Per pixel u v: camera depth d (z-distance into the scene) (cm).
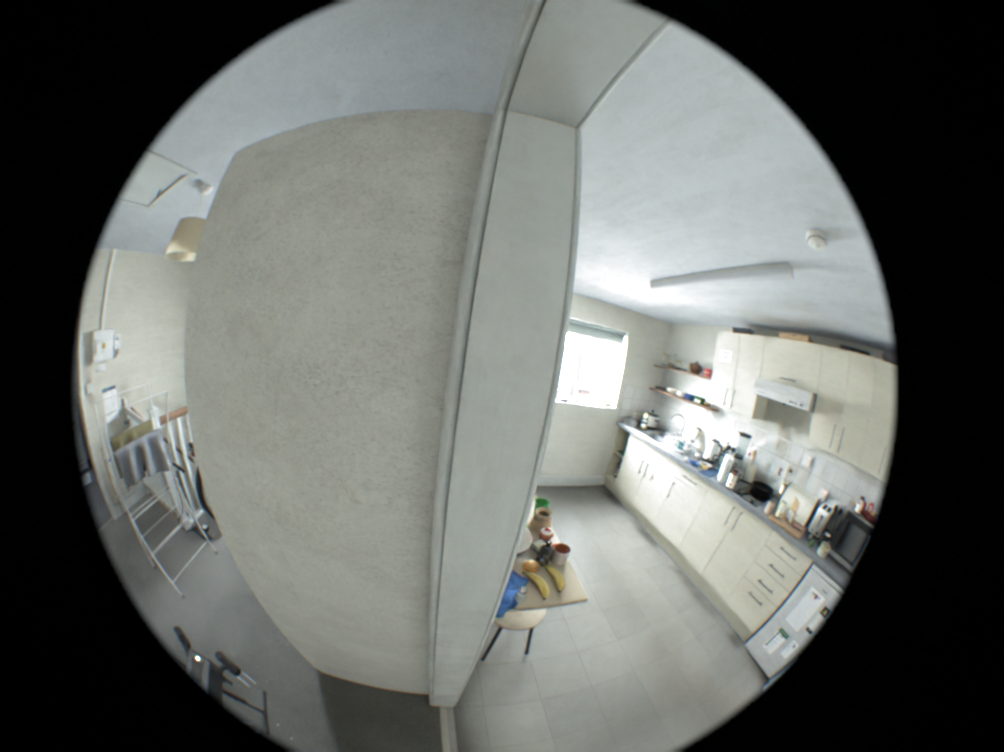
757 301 108.8
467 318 29.1
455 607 37.4
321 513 39.7
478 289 28.1
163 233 54.8
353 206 31.0
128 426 66.0
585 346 308.5
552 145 24.9
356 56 17.5
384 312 35.0
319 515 39.8
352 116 26.1
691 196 56.6
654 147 42.3
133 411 74.5
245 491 37.3
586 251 148.9
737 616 73.5
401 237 33.1
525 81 16.4
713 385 194.9
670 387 295.6
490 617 39.7
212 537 105.4
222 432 34.6
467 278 28.3
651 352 306.8
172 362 137.6
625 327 296.6
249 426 35.3
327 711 33.0
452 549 34.3
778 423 129.4
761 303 107.7
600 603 140.0
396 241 33.1
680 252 103.8
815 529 47.0
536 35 7.8
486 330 29.1
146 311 83.9
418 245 33.6
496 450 31.8
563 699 63.4
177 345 142.8
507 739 37.7
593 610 134.0
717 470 169.8
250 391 34.3
